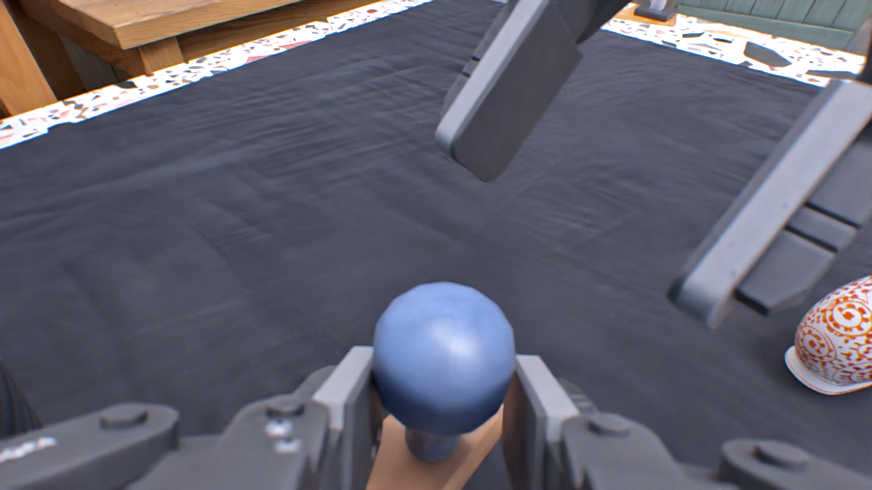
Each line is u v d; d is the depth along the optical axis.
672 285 0.070
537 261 0.378
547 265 0.375
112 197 0.422
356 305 0.340
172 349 0.308
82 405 0.278
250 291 0.346
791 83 0.649
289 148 0.490
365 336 0.320
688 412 0.286
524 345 0.319
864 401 0.295
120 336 0.314
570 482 0.051
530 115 0.110
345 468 0.070
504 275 0.366
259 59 0.656
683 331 0.331
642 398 0.292
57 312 0.327
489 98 0.097
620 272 0.372
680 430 0.278
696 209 0.434
